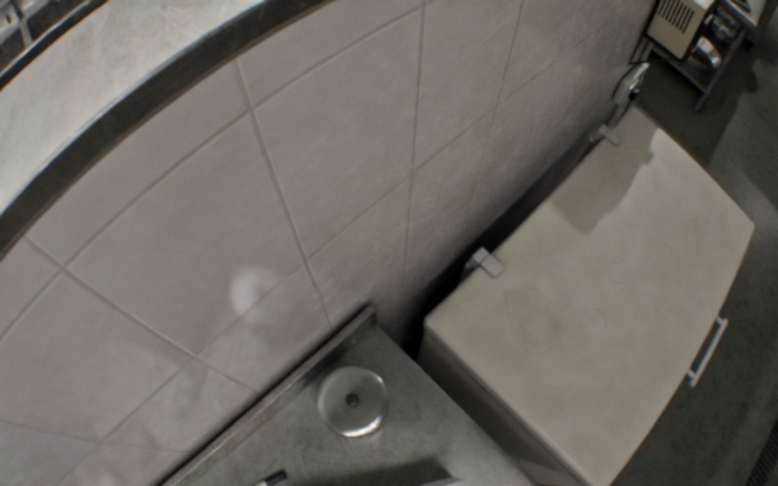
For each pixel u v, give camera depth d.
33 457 0.399
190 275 0.447
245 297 0.569
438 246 1.083
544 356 1.009
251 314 0.615
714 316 1.032
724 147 2.353
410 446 0.935
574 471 0.914
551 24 0.652
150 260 0.383
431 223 0.920
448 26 0.466
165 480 0.827
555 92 0.923
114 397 0.477
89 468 0.533
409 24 0.418
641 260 1.102
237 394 0.790
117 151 0.277
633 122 1.296
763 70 2.777
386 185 0.647
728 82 2.636
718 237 1.129
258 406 0.873
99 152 0.252
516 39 0.606
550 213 1.158
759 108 2.550
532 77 0.760
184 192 0.361
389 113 0.516
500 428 1.174
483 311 1.055
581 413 0.951
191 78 0.272
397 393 0.982
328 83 0.401
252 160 0.401
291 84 0.367
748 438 1.624
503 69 0.649
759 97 2.606
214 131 0.340
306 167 0.474
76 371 0.387
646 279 1.080
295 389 0.938
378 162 0.582
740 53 2.834
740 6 1.692
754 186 2.236
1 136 0.233
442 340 1.041
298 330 0.792
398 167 0.634
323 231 0.605
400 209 0.748
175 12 0.270
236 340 0.635
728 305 1.924
